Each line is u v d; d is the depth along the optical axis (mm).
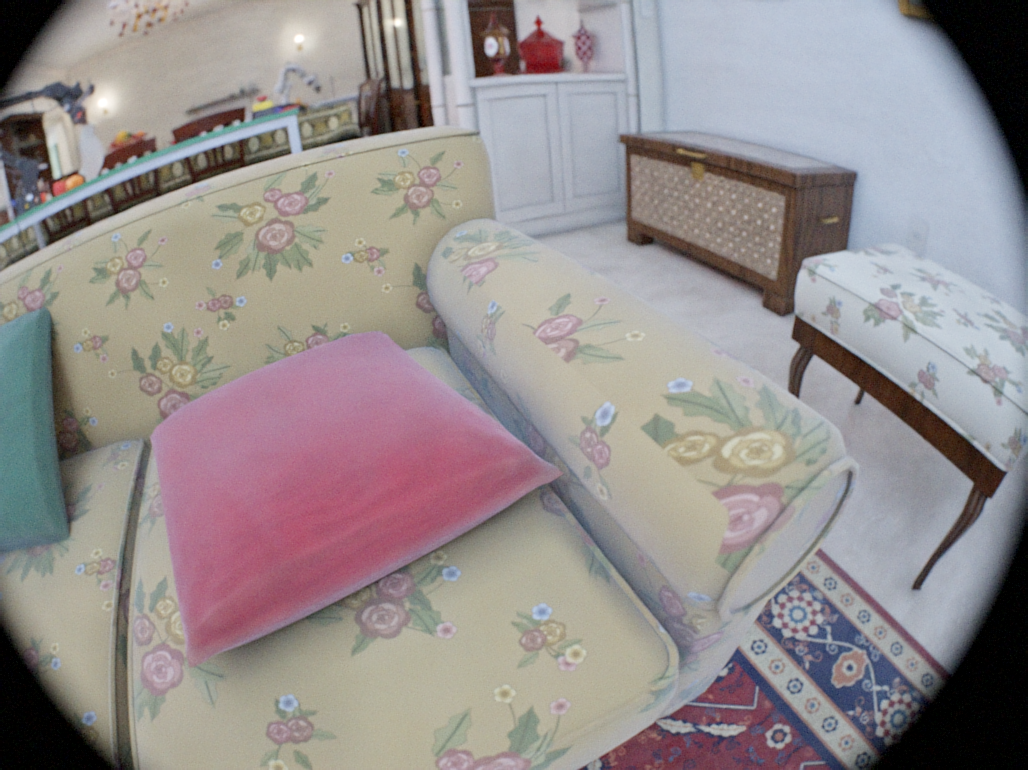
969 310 540
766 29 1462
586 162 2249
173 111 6040
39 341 452
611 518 399
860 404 1058
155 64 5493
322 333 655
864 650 527
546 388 425
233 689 277
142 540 417
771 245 1427
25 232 2175
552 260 533
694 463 289
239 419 415
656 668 294
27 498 365
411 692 286
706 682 430
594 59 2237
